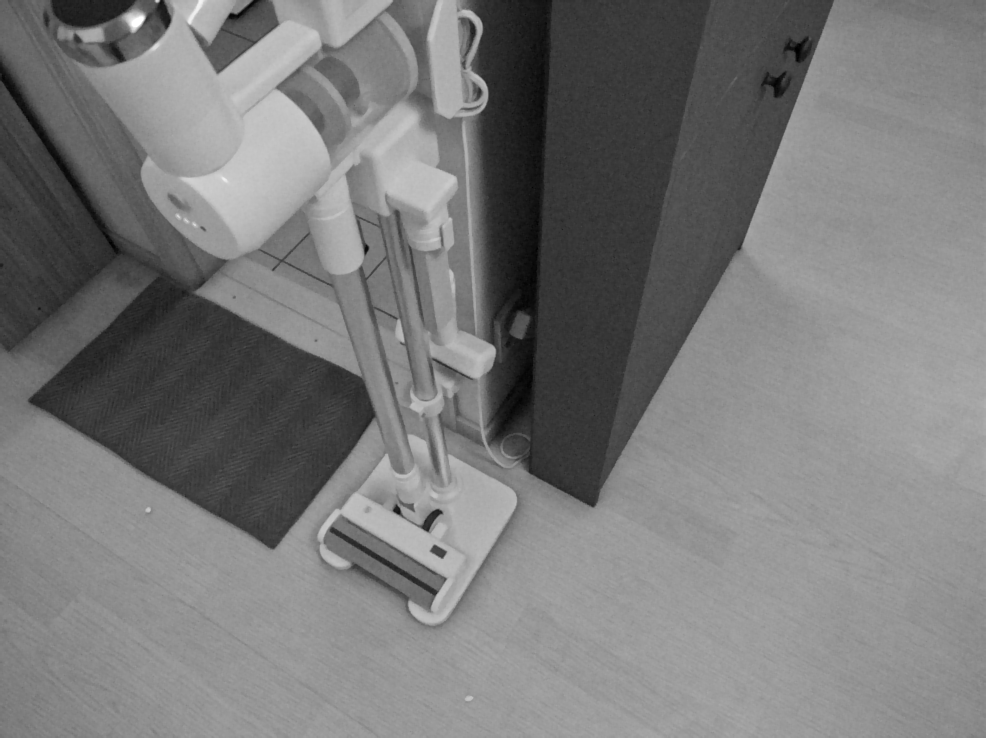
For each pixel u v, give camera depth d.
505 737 1.211
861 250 1.760
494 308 1.193
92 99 1.277
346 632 1.299
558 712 1.231
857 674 1.261
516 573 1.353
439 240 0.748
